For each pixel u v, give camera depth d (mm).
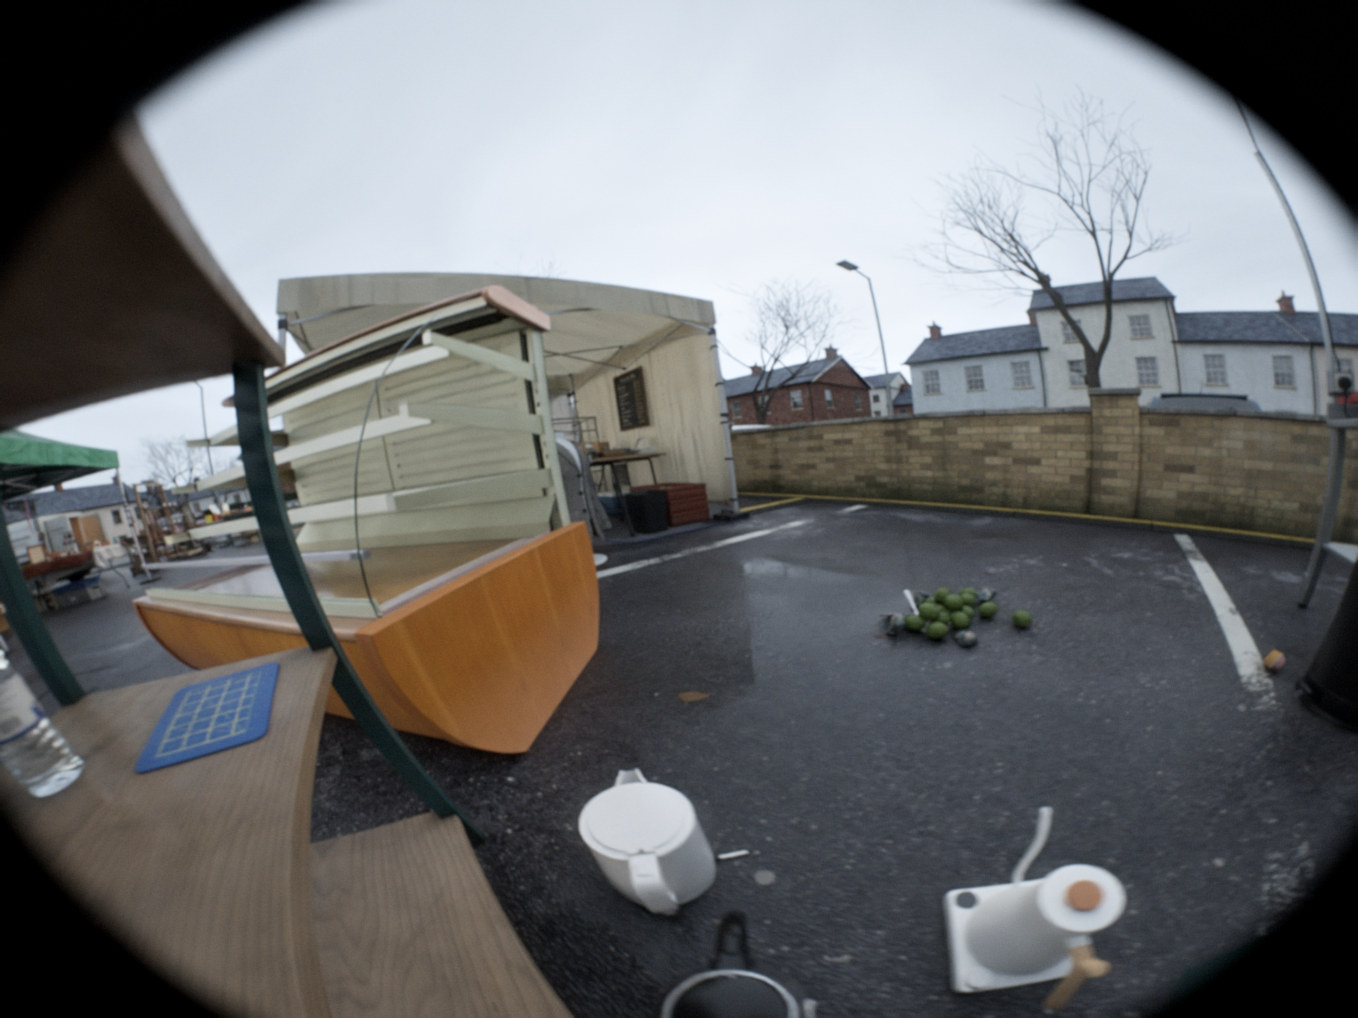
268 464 300
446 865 348
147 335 133
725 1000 139
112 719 146
